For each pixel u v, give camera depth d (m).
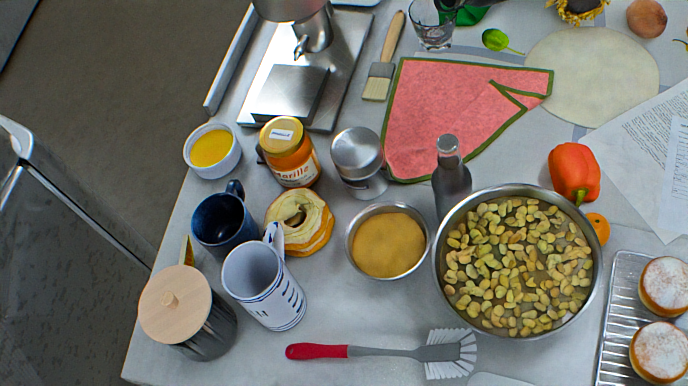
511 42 1.064
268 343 0.951
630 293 0.963
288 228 0.937
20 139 1.068
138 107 2.084
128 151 2.043
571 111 1.027
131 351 0.951
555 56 1.053
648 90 1.038
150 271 1.652
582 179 0.928
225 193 0.913
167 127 2.060
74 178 1.228
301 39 0.990
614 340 0.949
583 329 0.952
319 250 0.982
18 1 2.122
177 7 2.190
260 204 1.000
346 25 1.055
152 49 2.144
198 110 2.071
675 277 0.900
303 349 0.931
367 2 1.069
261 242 0.835
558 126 1.025
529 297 0.875
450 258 0.887
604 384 0.935
